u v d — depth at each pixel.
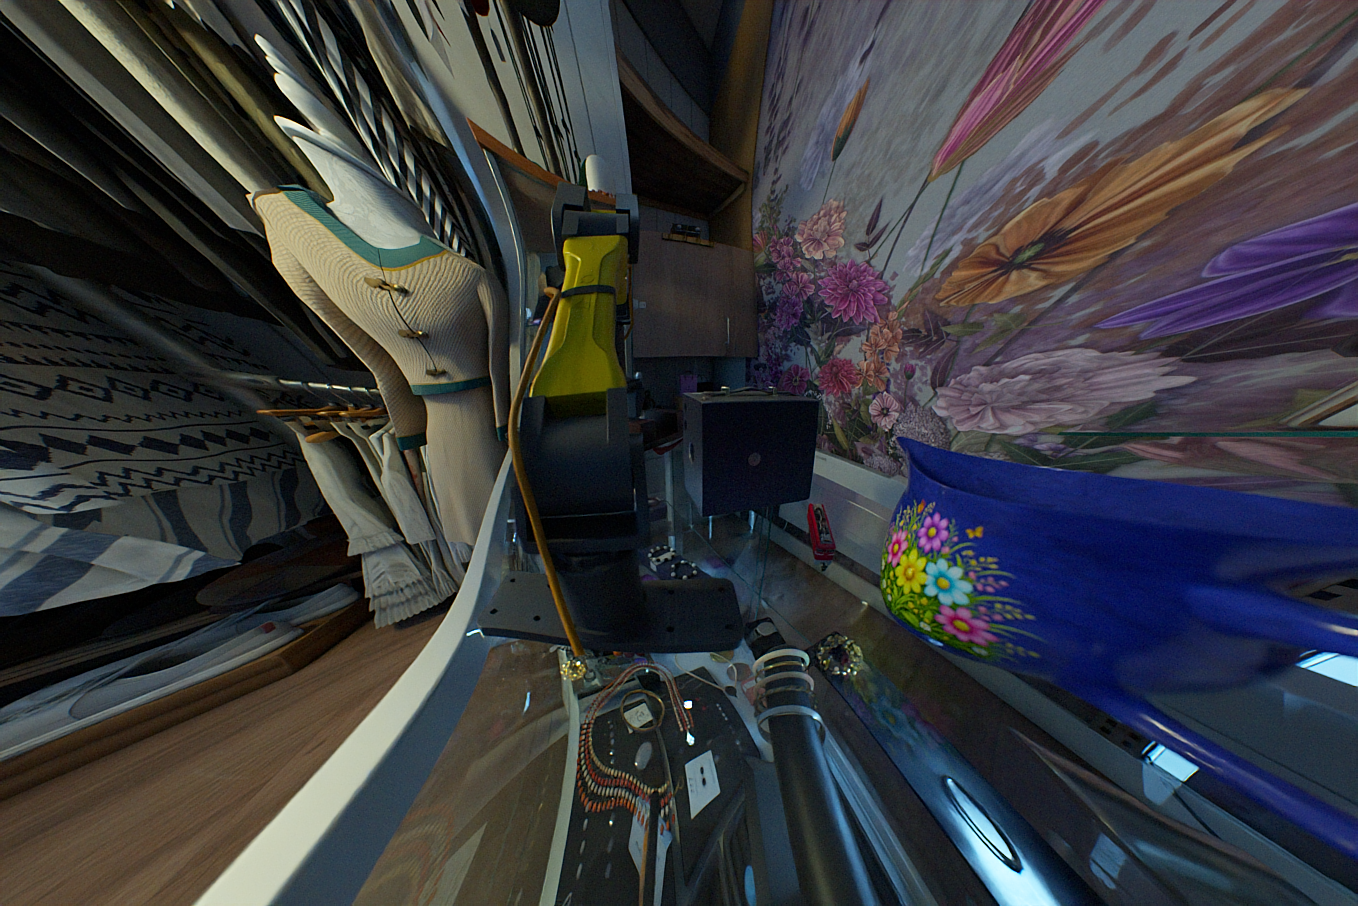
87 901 0.791
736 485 0.356
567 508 0.170
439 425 0.731
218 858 0.768
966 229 0.763
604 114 0.997
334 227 0.604
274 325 1.096
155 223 0.786
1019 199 0.718
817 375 1.374
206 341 1.006
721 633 0.184
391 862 0.677
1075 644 0.122
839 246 1.036
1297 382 0.597
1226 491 0.134
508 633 0.171
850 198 0.974
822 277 1.163
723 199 1.521
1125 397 0.648
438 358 0.659
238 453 0.952
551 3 0.712
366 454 0.936
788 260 1.303
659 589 0.229
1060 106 0.708
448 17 0.850
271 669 1.022
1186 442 0.632
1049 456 0.701
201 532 0.897
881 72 0.930
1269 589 0.114
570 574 0.158
